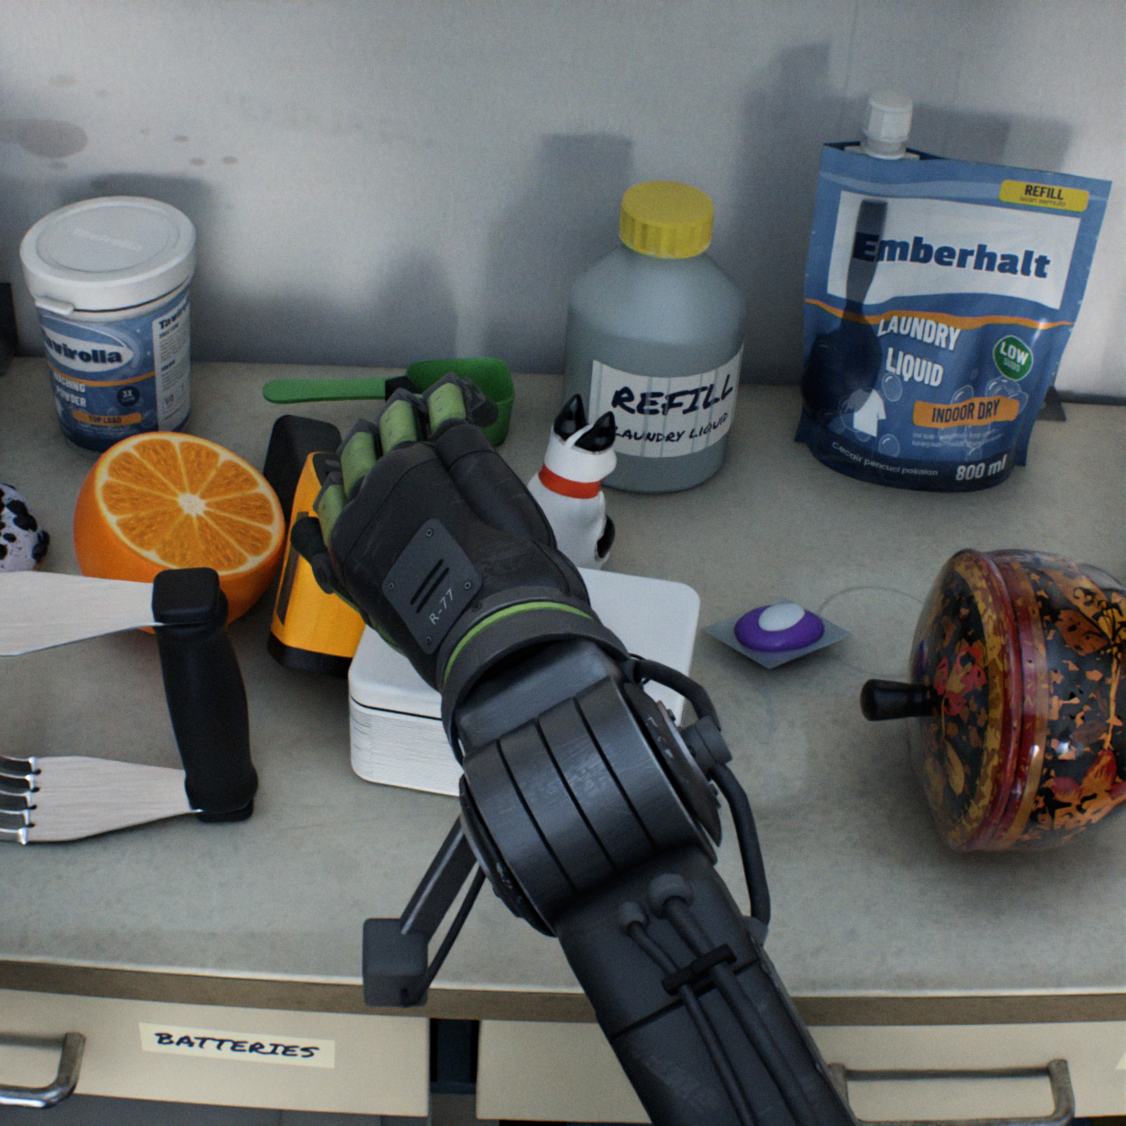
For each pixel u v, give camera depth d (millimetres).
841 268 919
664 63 922
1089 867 766
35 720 802
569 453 857
